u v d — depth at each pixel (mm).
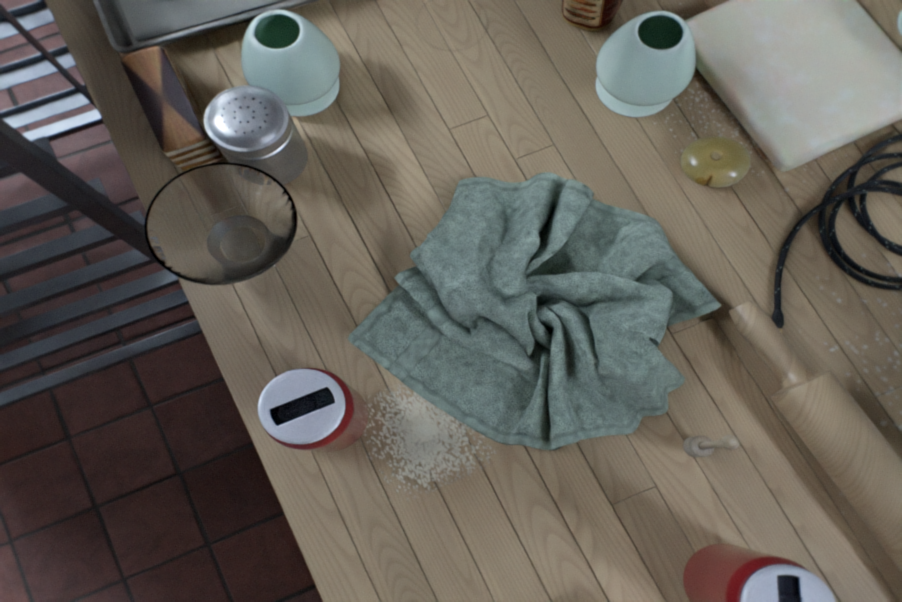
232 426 1651
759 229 816
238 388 774
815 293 797
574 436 737
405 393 772
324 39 783
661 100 799
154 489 1620
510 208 811
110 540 1597
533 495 747
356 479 752
